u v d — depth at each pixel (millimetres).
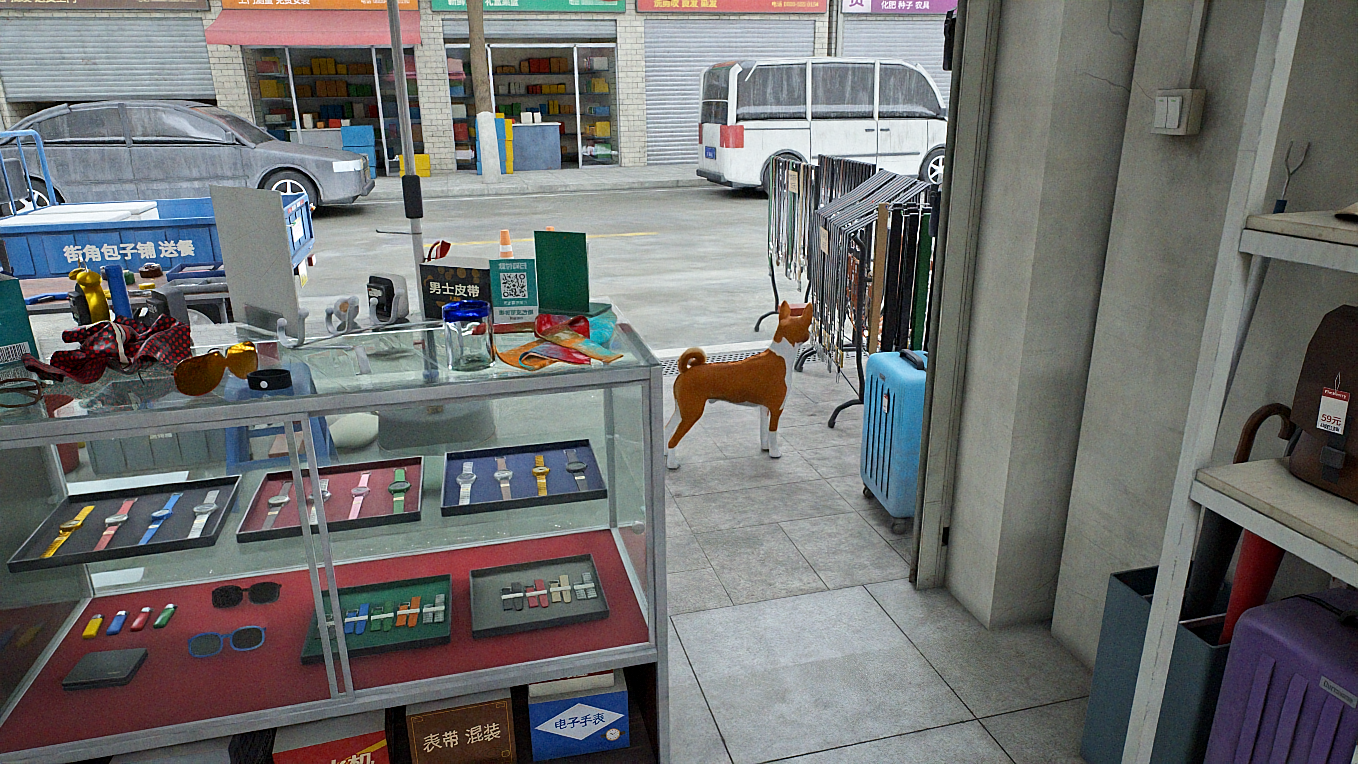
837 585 2550
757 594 2511
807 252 4411
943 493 2428
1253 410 1638
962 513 2399
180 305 1654
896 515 2801
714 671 2178
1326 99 1447
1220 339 1215
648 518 1563
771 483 3224
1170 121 1710
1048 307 2052
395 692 1546
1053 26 1862
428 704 1730
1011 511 2218
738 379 3311
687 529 2894
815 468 3348
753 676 2157
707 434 3703
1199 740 1573
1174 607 1361
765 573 2621
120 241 4243
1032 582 2312
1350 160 1418
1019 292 2061
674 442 3328
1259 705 1288
